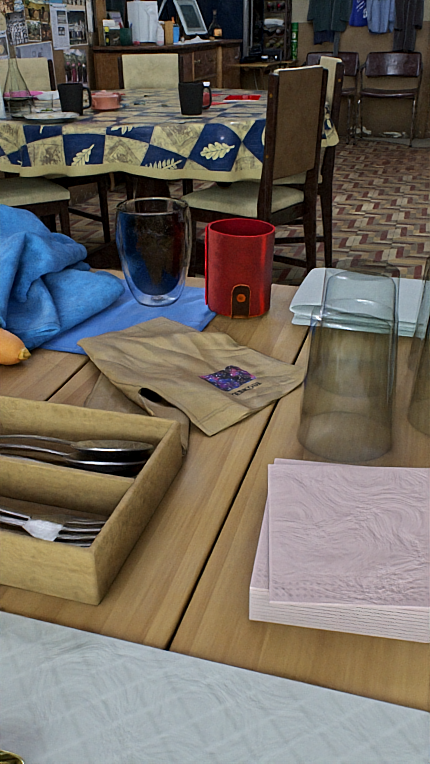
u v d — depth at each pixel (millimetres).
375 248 3582
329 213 3097
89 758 313
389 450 538
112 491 452
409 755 312
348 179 5163
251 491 493
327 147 2965
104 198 3433
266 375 650
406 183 5011
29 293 780
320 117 2538
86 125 2297
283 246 3632
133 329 749
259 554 399
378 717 329
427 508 431
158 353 679
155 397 604
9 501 480
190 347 691
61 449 538
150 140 2263
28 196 2724
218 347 699
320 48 6803
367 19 6456
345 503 437
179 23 5776
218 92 3343
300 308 759
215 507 478
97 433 528
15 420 547
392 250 3546
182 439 529
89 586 391
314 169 2631
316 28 6581
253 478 507
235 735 322
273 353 699
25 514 459
